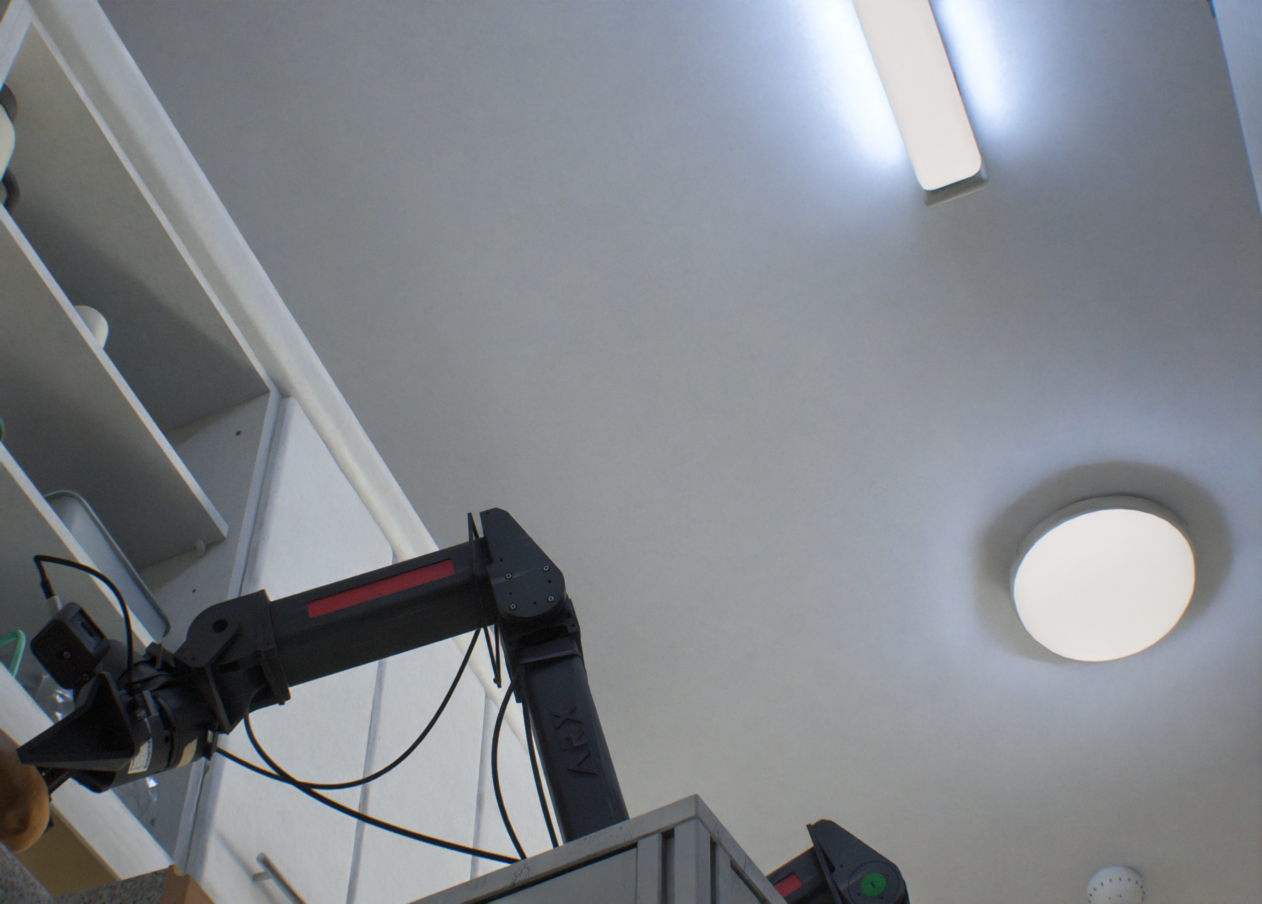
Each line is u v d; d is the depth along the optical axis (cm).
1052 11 243.2
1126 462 292.2
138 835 191.6
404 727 257.0
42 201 230.9
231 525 233.9
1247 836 351.2
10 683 178.0
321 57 250.1
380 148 259.0
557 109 254.6
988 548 304.4
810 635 318.0
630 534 304.1
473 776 274.4
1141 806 345.7
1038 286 271.3
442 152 259.3
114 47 222.2
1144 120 253.2
